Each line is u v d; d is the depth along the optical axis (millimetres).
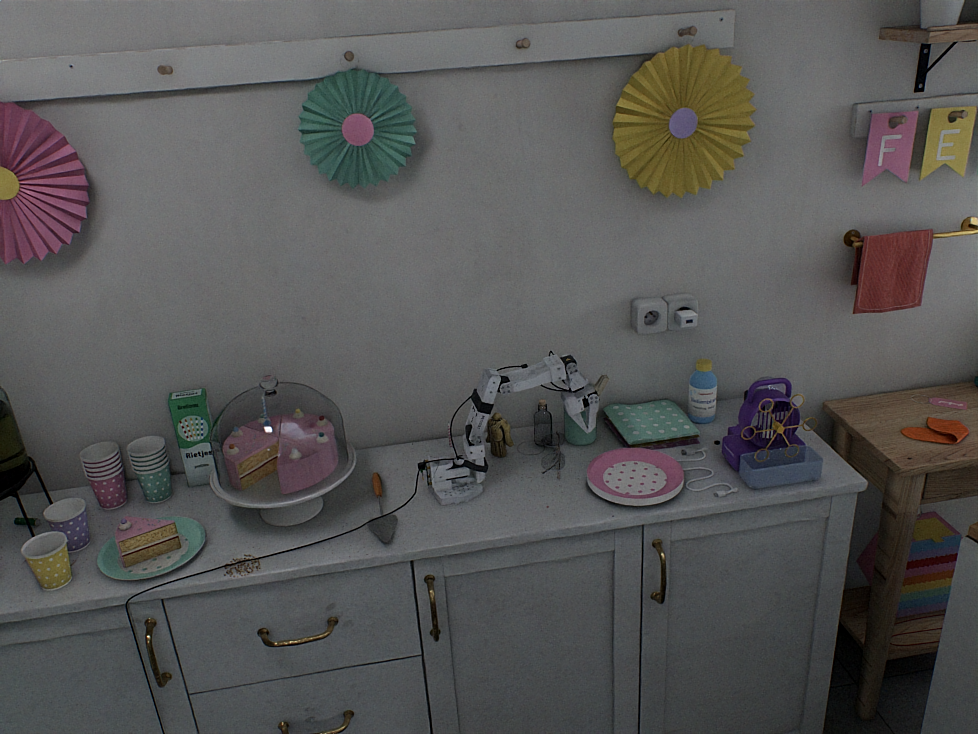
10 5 1452
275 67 1547
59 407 1752
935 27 1584
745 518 1665
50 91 1499
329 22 1549
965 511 2308
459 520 1624
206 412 1731
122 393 1763
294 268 1720
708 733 1906
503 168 1712
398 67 1583
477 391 1659
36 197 1540
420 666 1673
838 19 1707
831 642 1846
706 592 1736
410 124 1607
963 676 1616
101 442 1730
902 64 1768
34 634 1493
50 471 1805
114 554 1577
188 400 1712
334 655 1626
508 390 1626
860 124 1787
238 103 1577
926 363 2087
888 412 1991
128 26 1495
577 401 1675
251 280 1715
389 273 1759
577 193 1759
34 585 1516
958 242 1964
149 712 1614
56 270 1641
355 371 1833
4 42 1472
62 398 1745
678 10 1647
